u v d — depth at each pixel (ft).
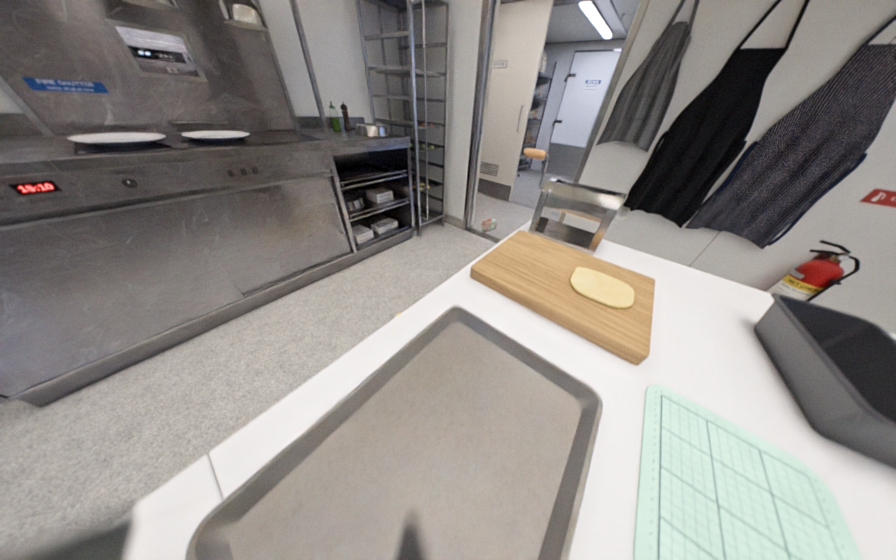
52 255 2.668
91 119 3.410
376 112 6.729
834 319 1.246
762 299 1.677
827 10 2.836
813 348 1.016
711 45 3.455
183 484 0.706
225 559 0.588
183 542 0.617
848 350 1.200
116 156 2.684
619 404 0.994
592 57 12.507
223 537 0.617
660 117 4.057
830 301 3.871
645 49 3.866
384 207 6.281
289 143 3.976
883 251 3.351
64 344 3.003
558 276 1.564
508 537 0.663
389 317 4.836
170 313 3.684
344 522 0.664
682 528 0.698
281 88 4.870
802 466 0.849
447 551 0.634
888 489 0.819
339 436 0.829
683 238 4.684
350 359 1.075
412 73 5.078
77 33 3.085
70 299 2.891
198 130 4.240
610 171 4.927
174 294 3.625
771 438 0.927
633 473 0.805
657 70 3.812
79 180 2.589
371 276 5.885
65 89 3.176
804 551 0.677
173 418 3.137
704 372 1.151
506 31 8.107
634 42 3.905
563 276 1.568
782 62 3.170
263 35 4.363
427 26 5.916
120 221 2.935
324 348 4.148
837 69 2.961
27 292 2.644
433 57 6.191
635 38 3.879
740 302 1.630
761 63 3.241
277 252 4.616
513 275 1.537
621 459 0.835
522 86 8.569
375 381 0.957
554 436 0.876
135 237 3.084
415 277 5.977
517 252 1.784
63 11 2.964
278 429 0.836
